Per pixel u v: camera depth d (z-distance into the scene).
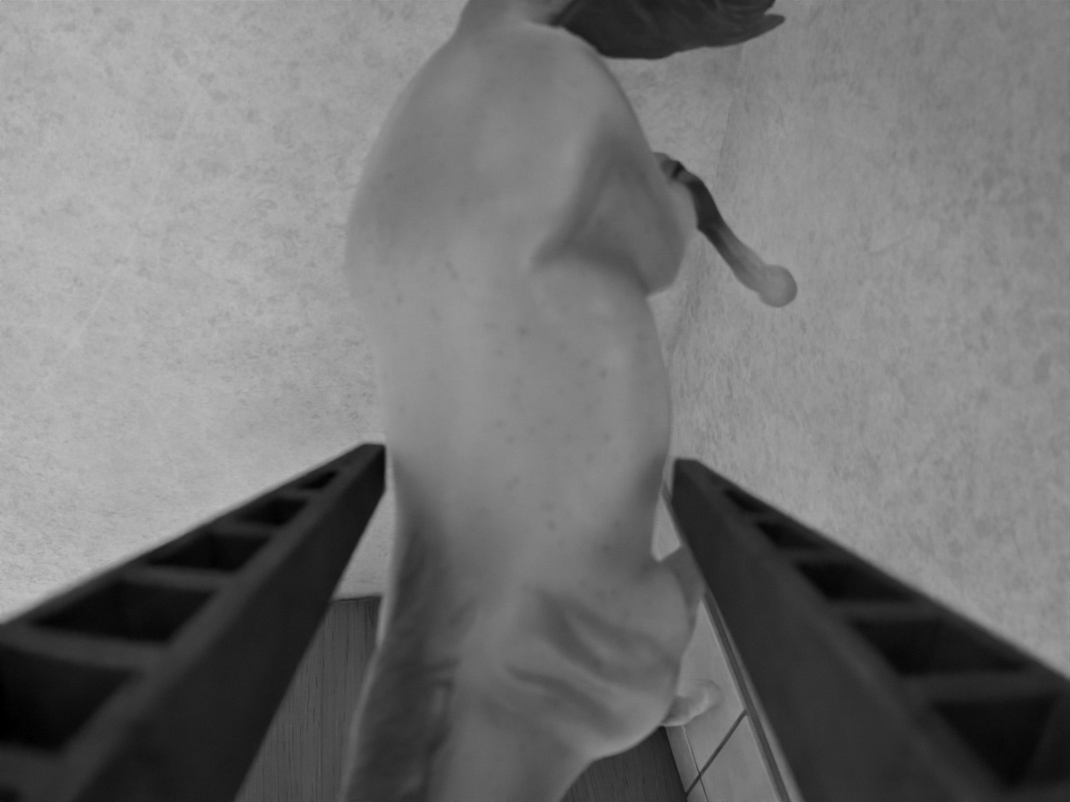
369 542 0.520
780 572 0.070
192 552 0.069
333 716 0.480
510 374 0.101
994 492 0.196
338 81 0.298
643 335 0.108
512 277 0.097
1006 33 0.169
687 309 0.421
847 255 0.261
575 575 0.103
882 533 0.253
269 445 0.437
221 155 0.309
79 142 0.287
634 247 0.113
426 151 0.100
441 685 0.090
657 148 0.350
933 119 0.205
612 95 0.106
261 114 0.300
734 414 0.370
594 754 0.107
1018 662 0.051
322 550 0.081
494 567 0.097
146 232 0.326
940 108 0.201
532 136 0.096
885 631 0.060
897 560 0.244
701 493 0.101
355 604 0.550
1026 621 0.184
